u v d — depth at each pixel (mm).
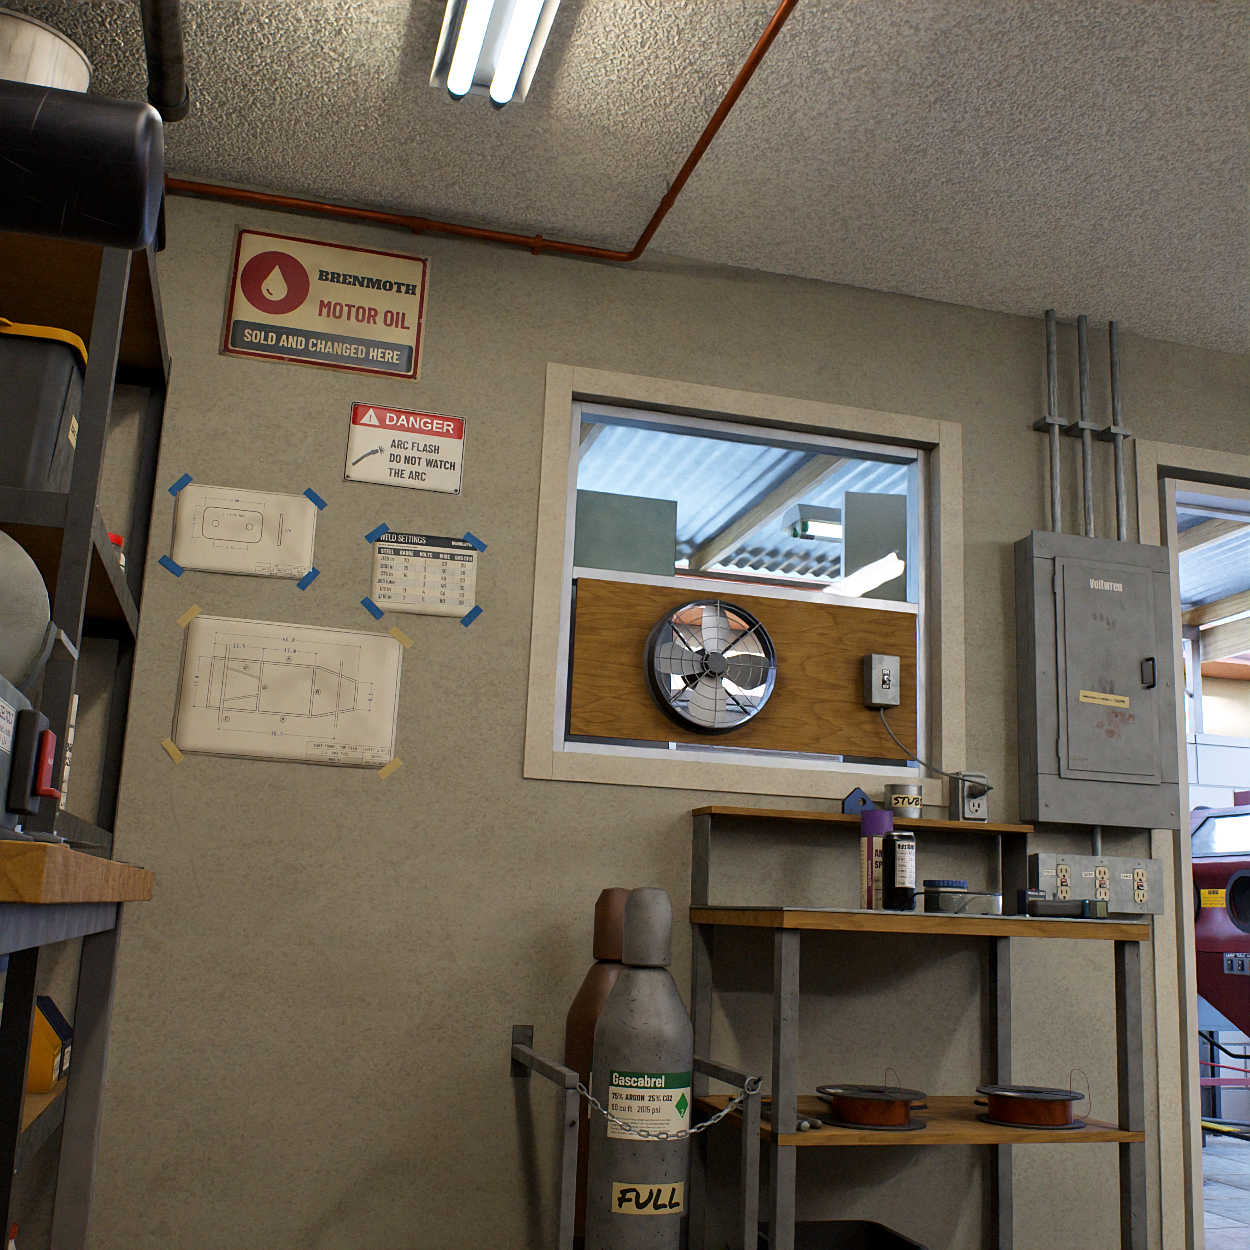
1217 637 6508
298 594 2749
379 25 2341
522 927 2738
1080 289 3201
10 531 1994
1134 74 2379
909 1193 2841
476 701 2803
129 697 2563
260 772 2662
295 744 2688
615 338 3046
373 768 2720
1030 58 2356
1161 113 2492
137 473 2711
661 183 2819
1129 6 2206
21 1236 2395
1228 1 2178
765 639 3003
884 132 2603
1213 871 5374
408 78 2493
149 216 303
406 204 2951
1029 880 3046
